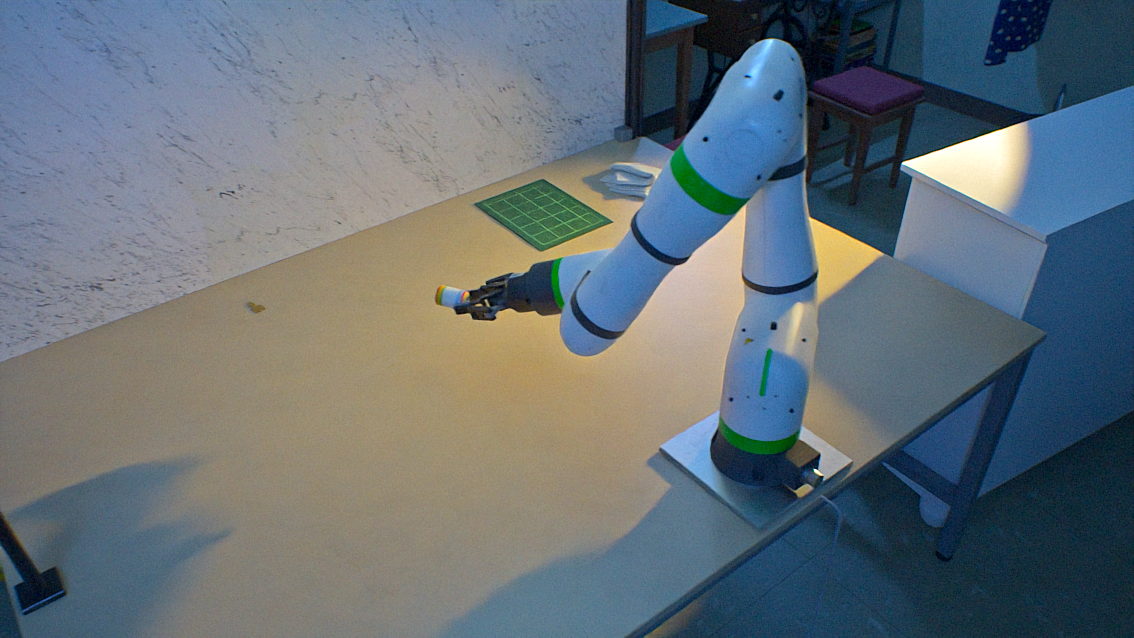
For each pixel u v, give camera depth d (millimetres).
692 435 1541
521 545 1371
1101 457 2462
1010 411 2044
